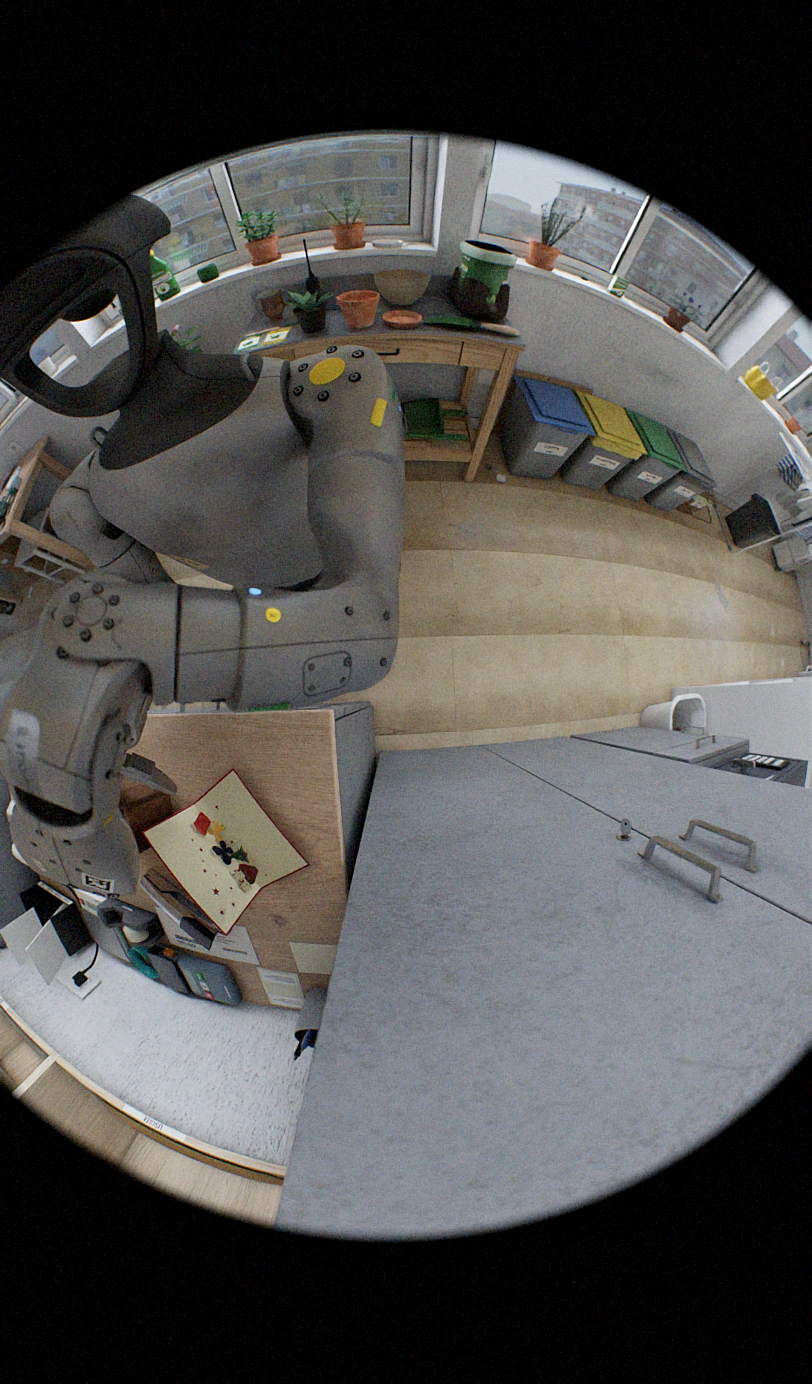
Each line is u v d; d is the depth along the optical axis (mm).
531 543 1275
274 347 496
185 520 195
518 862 316
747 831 195
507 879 284
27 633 1275
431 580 1268
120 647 89
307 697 155
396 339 532
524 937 189
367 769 842
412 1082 72
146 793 348
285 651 137
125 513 170
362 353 121
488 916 227
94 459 133
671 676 1251
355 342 536
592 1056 61
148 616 97
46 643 70
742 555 1282
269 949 378
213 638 116
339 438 146
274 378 134
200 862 325
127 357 72
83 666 80
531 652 1257
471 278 344
